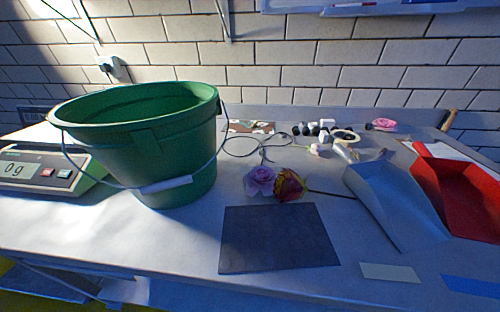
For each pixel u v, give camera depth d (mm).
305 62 675
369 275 280
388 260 299
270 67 702
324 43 630
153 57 737
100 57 732
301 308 759
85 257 311
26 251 322
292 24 608
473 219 361
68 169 428
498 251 309
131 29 683
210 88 399
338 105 760
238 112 811
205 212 388
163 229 355
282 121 805
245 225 356
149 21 659
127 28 683
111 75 775
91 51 756
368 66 656
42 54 793
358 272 285
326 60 662
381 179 442
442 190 430
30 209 402
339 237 335
